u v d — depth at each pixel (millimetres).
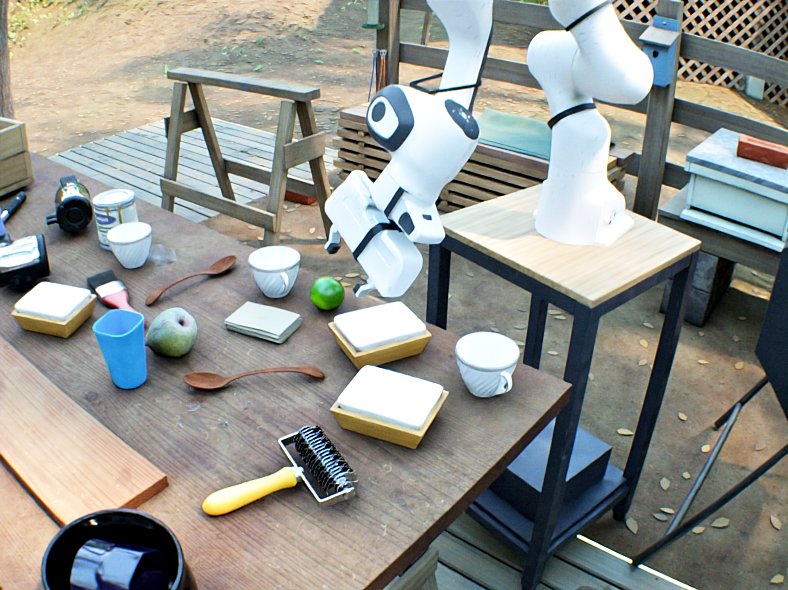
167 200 3145
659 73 2832
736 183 2290
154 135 4610
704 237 2447
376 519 780
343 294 1154
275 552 732
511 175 2951
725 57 2794
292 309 1171
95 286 1193
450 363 1047
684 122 3059
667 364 1502
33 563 679
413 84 1059
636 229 1410
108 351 930
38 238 1196
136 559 590
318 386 993
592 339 1209
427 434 909
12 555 683
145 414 925
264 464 852
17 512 744
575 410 1280
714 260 2454
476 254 1351
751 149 2369
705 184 2393
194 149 4323
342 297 1152
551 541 1531
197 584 686
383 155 3359
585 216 1315
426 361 1050
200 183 3801
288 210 3467
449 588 1582
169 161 3096
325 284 1141
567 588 1573
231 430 905
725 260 2586
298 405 955
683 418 2119
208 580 692
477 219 1428
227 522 766
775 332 1218
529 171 2885
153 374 1004
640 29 3008
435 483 831
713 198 2393
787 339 1205
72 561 647
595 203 1304
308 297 1206
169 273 1273
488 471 853
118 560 588
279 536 752
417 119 991
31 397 911
